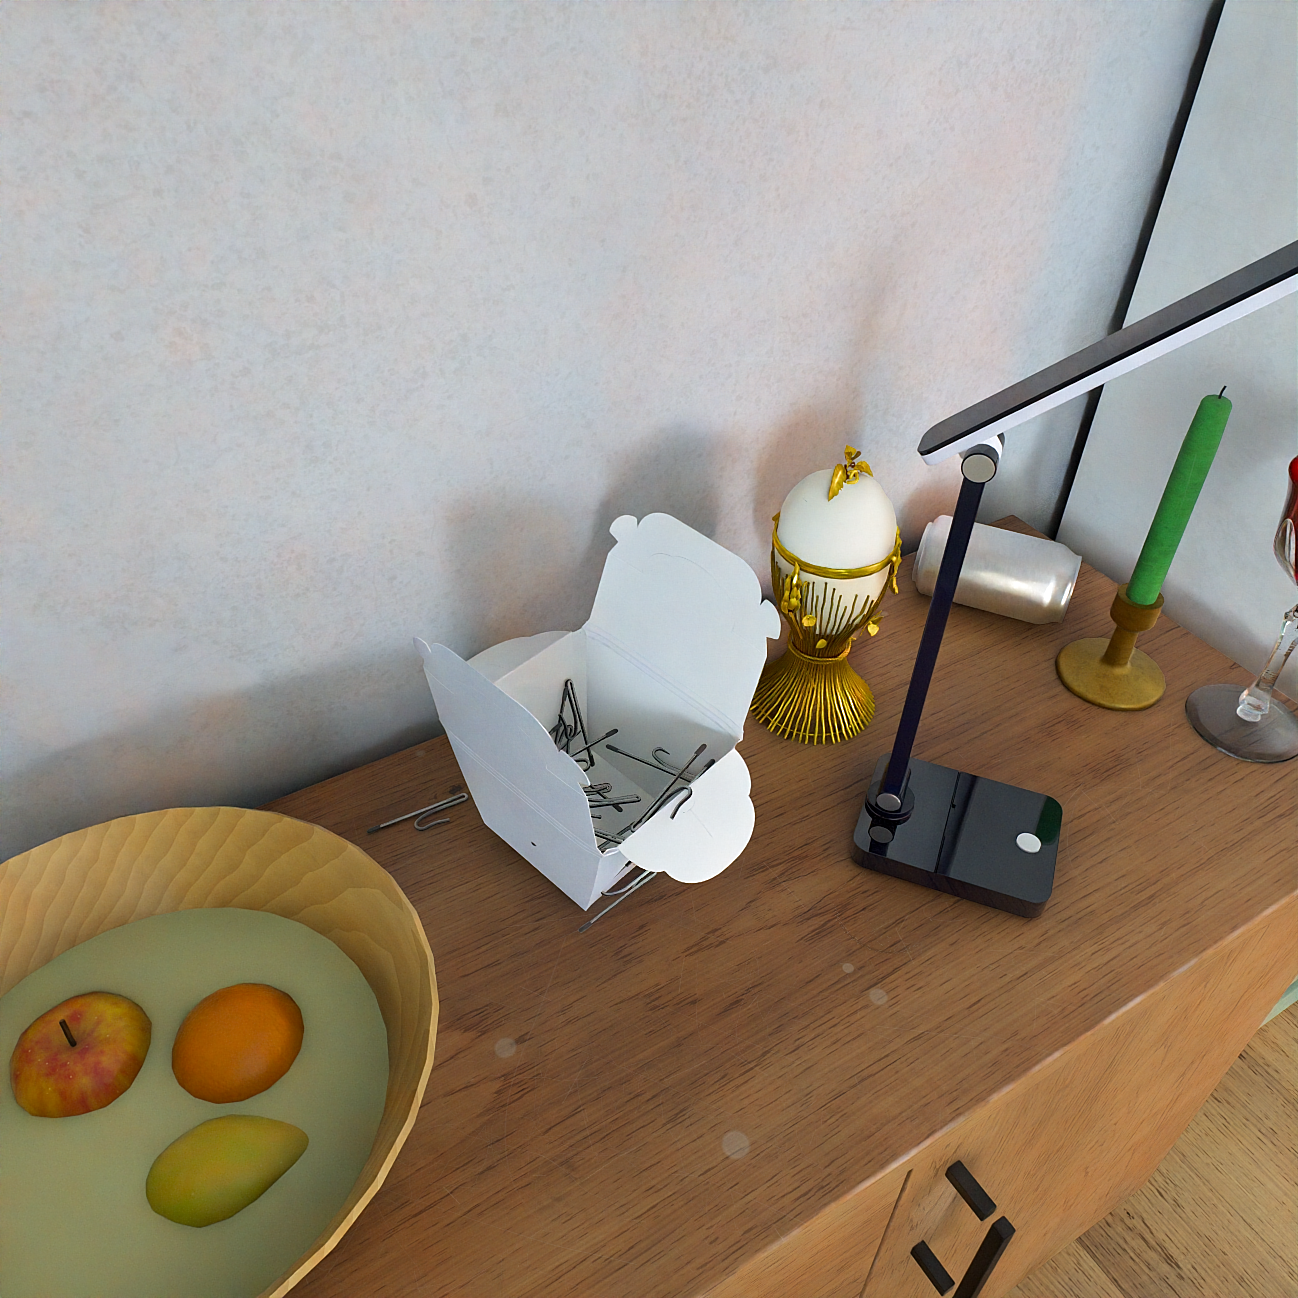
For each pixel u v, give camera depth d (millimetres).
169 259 519
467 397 649
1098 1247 1268
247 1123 501
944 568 562
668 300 685
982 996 618
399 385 621
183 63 477
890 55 666
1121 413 947
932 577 861
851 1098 572
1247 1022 895
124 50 463
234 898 595
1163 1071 821
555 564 764
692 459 775
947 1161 623
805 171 683
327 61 506
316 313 572
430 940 641
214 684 672
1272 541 865
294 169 526
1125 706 794
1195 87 826
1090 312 918
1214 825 717
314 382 593
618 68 581
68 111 465
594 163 605
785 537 689
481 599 746
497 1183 536
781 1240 519
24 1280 456
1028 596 836
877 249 752
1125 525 983
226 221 523
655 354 704
